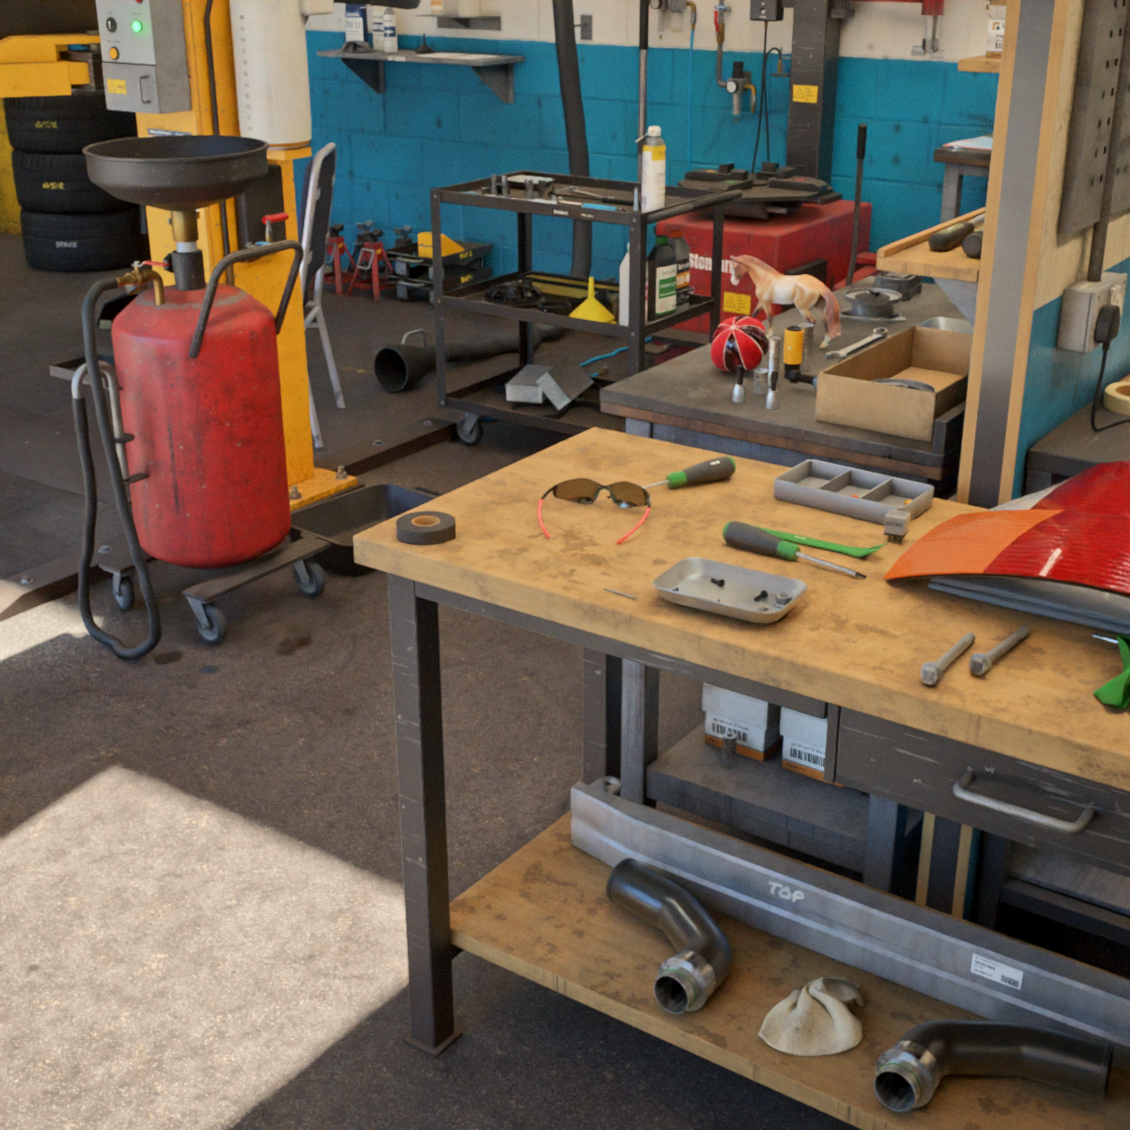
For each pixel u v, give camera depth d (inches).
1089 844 62.87
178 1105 88.93
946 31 219.68
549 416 192.11
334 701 134.81
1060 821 61.46
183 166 130.13
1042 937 103.39
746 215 216.32
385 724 130.94
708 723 111.16
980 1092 78.62
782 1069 80.22
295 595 155.96
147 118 159.55
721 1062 82.06
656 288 183.46
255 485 143.86
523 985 98.86
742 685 70.63
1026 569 67.52
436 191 187.25
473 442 199.36
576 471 90.10
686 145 249.62
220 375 138.18
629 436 96.16
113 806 118.94
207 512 142.45
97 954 101.93
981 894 96.34
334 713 132.77
